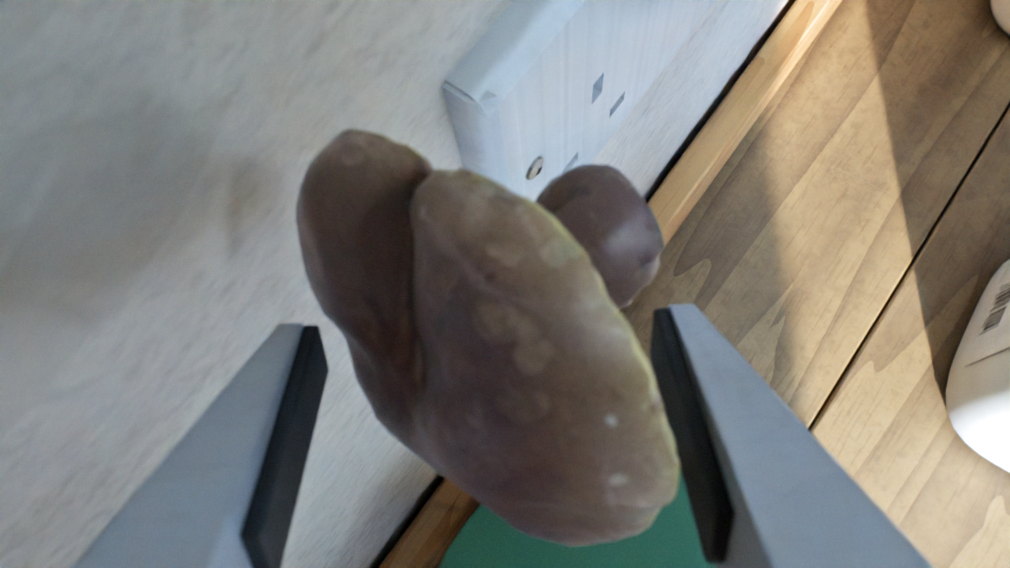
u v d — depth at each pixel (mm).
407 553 337
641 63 205
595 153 219
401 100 129
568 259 64
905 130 436
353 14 105
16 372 90
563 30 145
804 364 397
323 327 155
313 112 110
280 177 112
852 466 378
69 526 118
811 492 70
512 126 152
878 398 388
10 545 108
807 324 403
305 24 97
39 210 79
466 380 72
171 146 90
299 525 218
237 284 119
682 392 86
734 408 80
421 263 71
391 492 293
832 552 64
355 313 85
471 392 72
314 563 257
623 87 204
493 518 251
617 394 66
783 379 395
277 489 79
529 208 66
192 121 90
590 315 64
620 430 67
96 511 122
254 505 76
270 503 76
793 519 67
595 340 64
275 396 86
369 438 227
